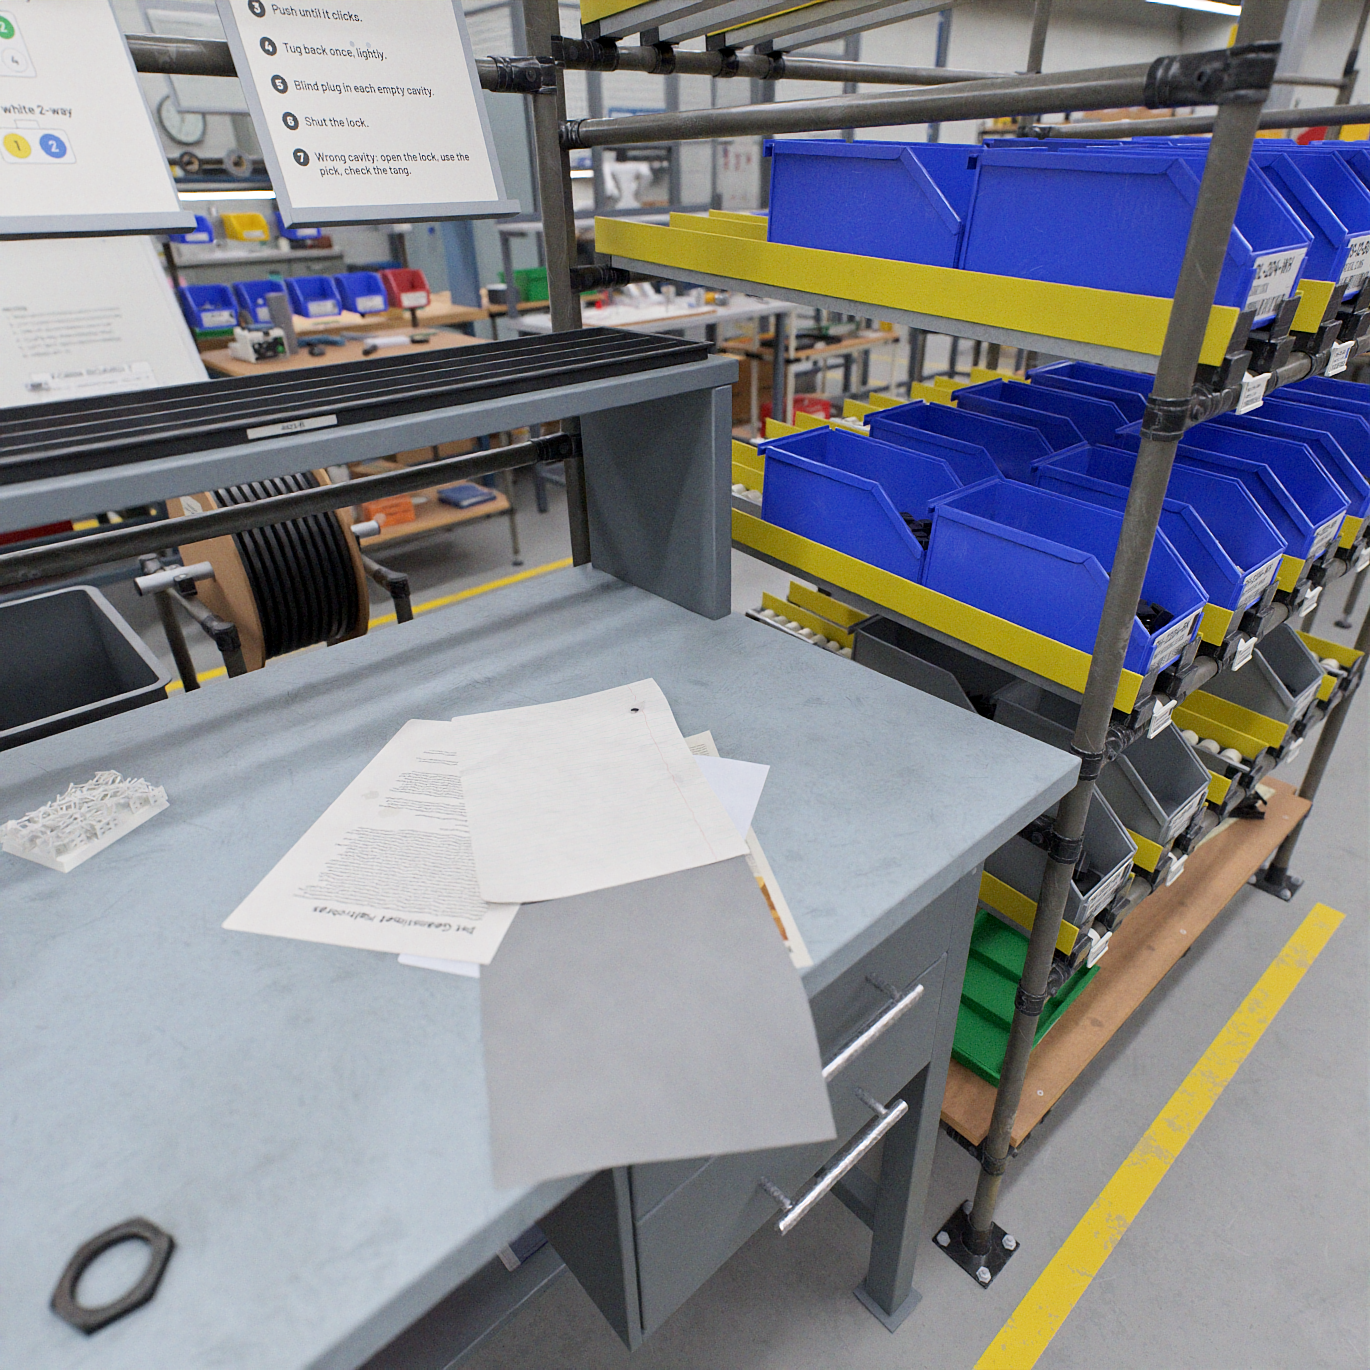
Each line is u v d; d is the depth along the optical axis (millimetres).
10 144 705
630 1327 720
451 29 906
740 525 1274
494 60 973
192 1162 509
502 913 669
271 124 815
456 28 909
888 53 11343
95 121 736
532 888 690
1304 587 1185
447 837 752
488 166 945
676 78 6811
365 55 859
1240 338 770
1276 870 1954
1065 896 997
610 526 1202
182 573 1484
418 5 884
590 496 1213
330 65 840
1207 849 1729
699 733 884
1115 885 1133
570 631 1091
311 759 861
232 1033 585
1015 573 983
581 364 876
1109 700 874
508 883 694
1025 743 855
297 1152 512
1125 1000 1422
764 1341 1232
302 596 1471
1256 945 1829
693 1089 546
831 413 5012
